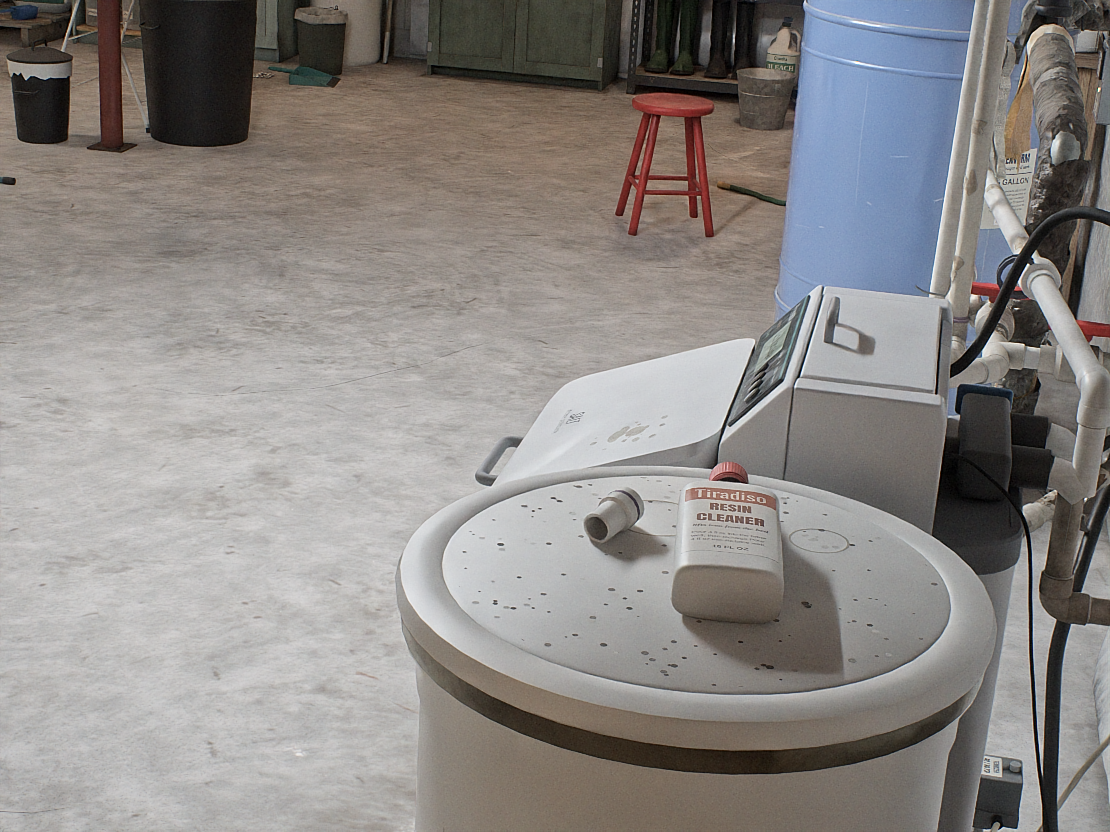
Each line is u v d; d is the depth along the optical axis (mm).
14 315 5416
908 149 3987
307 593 3815
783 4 9432
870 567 1525
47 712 3308
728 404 1881
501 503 1606
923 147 3977
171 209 6658
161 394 4866
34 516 4096
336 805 3079
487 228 6661
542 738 1325
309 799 3091
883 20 3931
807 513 1624
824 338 1873
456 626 1383
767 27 9486
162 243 6231
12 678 3415
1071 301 6199
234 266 6023
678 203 7183
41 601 3713
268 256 6156
